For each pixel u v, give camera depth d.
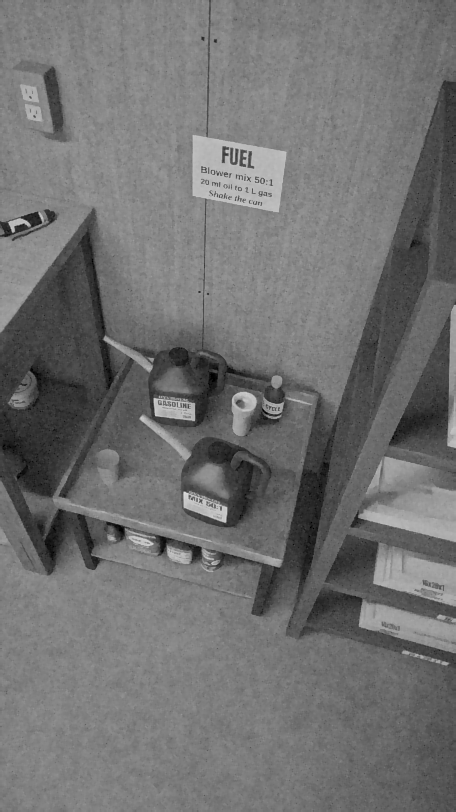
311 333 1.540
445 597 1.283
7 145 1.339
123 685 1.566
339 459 1.557
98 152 1.293
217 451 1.312
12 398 1.849
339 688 1.590
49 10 1.091
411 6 0.944
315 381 1.677
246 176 1.240
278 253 1.374
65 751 1.464
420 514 1.104
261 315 1.537
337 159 1.167
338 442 1.592
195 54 1.085
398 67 1.015
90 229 1.464
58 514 1.872
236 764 1.466
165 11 1.042
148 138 1.237
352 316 1.461
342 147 1.146
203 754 1.475
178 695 1.558
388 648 1.549
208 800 1.415
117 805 1.399
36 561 1.666
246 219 1.326
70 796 1.406
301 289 1.438
